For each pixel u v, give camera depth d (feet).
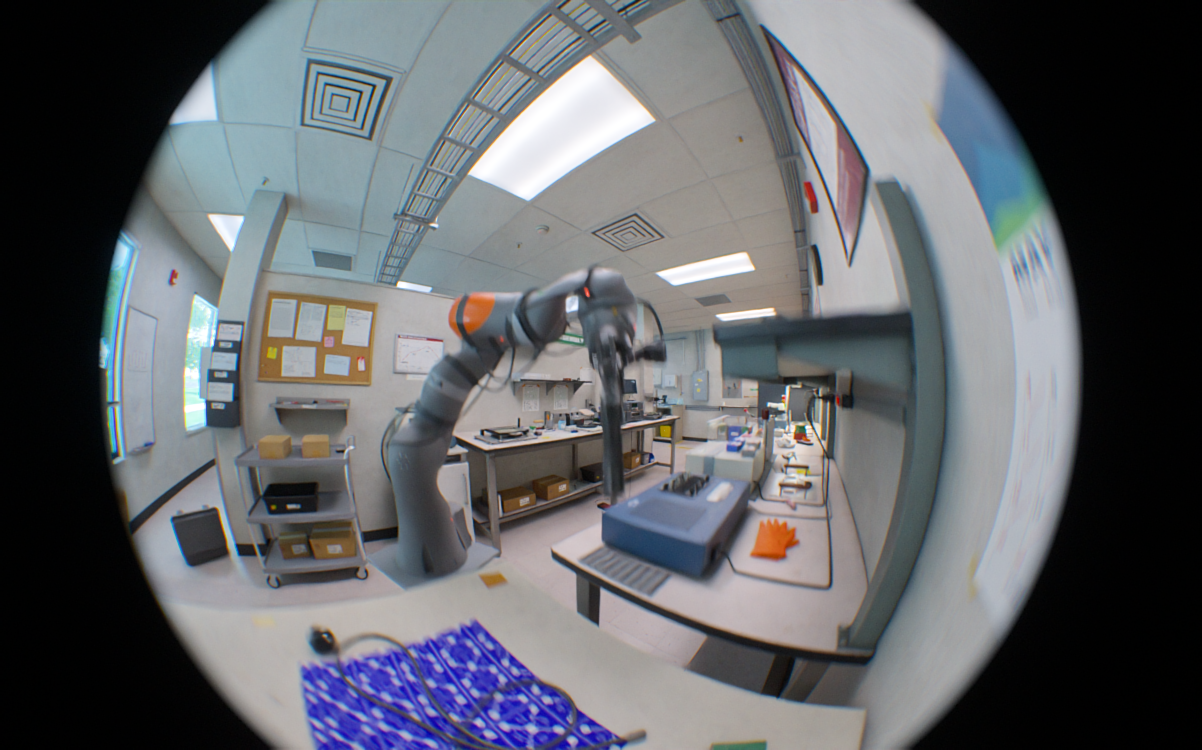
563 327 2.226
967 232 0.263
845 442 3.018
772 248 7.661
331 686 0.331
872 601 0.587
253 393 3.370
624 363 1.441
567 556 1.958
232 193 2.079
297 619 0.578
